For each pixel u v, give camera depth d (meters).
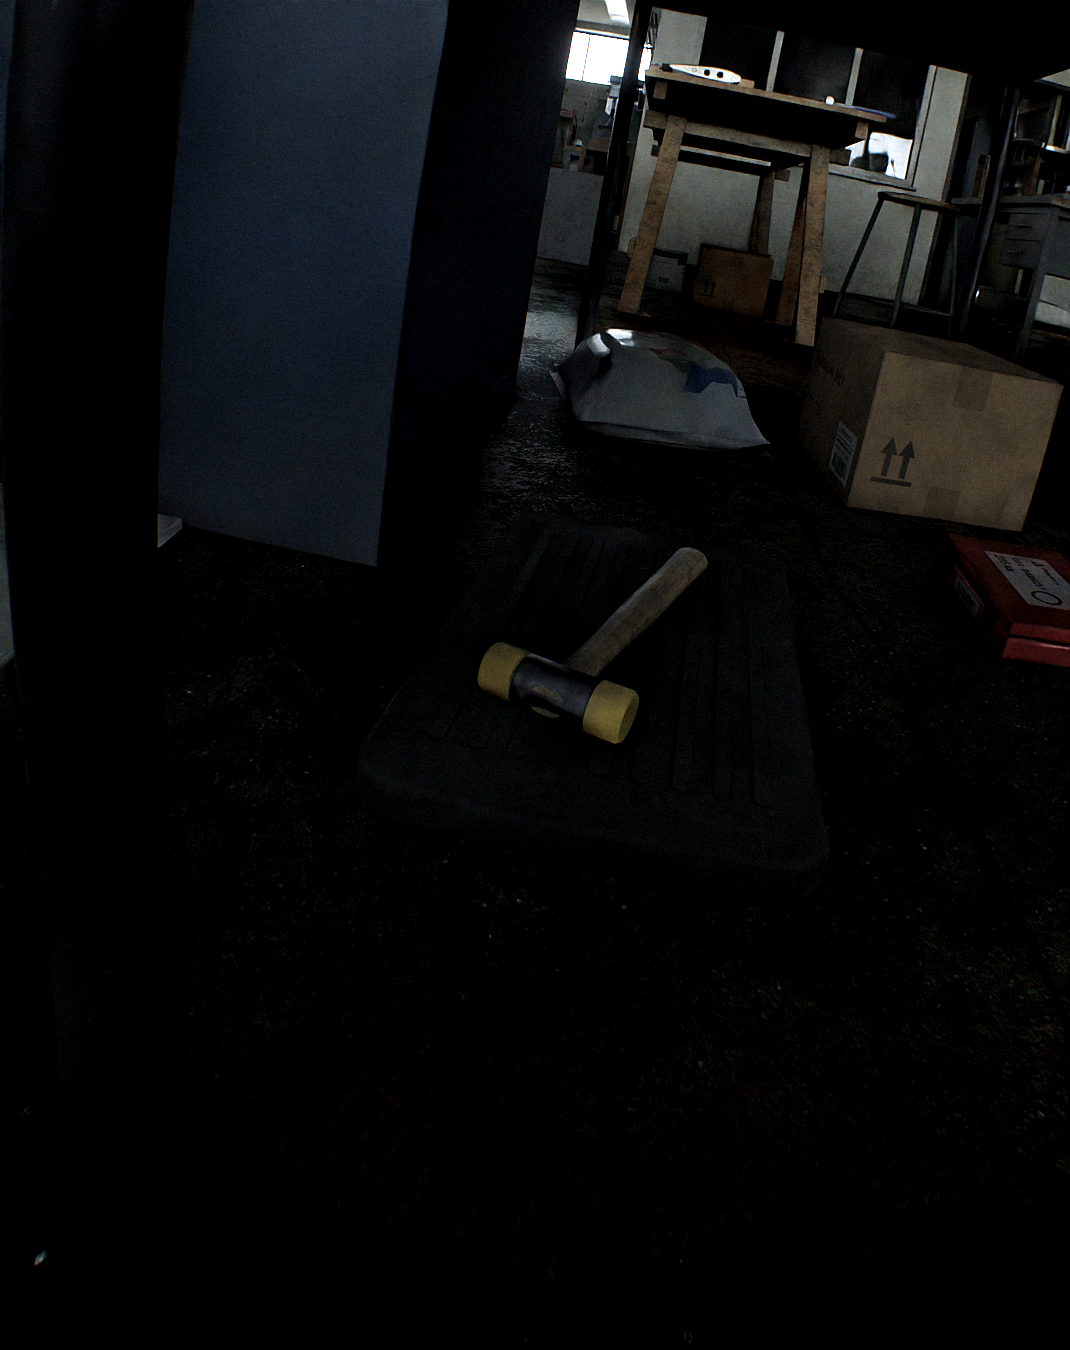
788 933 0.408
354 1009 0.318
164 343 0.687
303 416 0.702
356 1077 0.289
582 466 1.134
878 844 0.489
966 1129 0.307
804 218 3.156
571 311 2.631
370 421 0.702
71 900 0.168
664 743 0.518
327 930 0.355
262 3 0.621
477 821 0.428
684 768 0.492
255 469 0.713
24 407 0.140
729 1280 0.244
